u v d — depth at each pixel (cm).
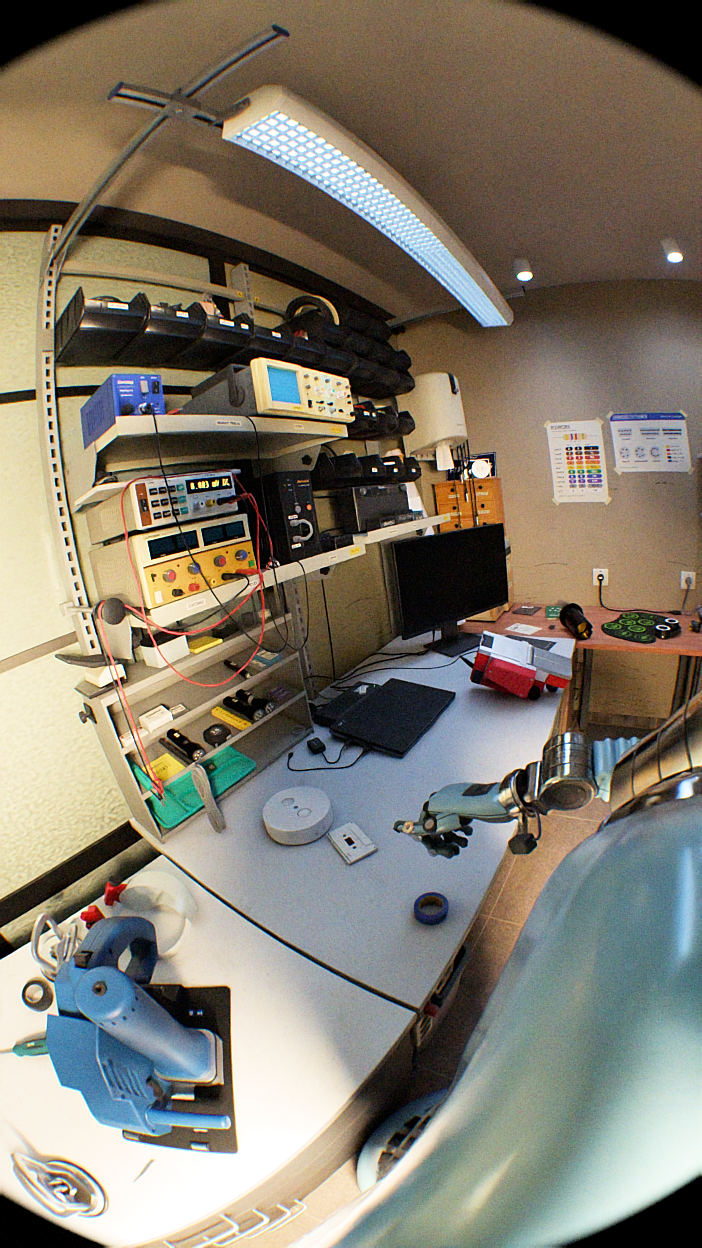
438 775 92.4
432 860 67.8
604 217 73.8
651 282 108.7
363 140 54.9
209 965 49.9
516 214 87.5
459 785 52.5
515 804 41.8
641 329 125.5
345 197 52.9
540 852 135.3
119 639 74.3
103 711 70.5
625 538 171.9
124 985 24.6
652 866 5.7
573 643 149.3
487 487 190.6
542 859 131.6
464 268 81.0
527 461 190.7
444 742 105.1
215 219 85.6
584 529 184.3
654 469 150.7
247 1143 19.6
